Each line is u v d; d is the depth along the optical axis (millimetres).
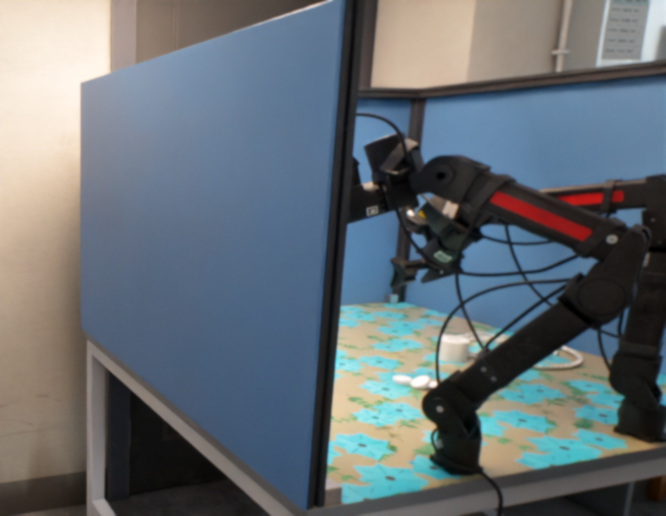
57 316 2141
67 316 2150
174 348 1271
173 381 1285
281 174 906
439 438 1021
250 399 1019
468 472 1000
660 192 1040
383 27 2194
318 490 911
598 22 1986
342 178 824
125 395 2250
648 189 1050
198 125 1122
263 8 2132
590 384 1378
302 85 850
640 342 1096
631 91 1458
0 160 1993
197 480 2426
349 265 2068
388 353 1600
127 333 1507
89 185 1699
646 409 1101
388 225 2079
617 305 826
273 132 917
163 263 1295
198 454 2405
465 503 1007
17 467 2210
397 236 2097
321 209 830
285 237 906
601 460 1058
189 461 2401
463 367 1493
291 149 881
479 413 1235
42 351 2151
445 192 956
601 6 1977
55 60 1977
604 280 831
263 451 994
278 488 962
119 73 1452
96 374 1842
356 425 1187
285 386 929
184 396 1243
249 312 1006
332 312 859
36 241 2072
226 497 2341
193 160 1148
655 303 1075
